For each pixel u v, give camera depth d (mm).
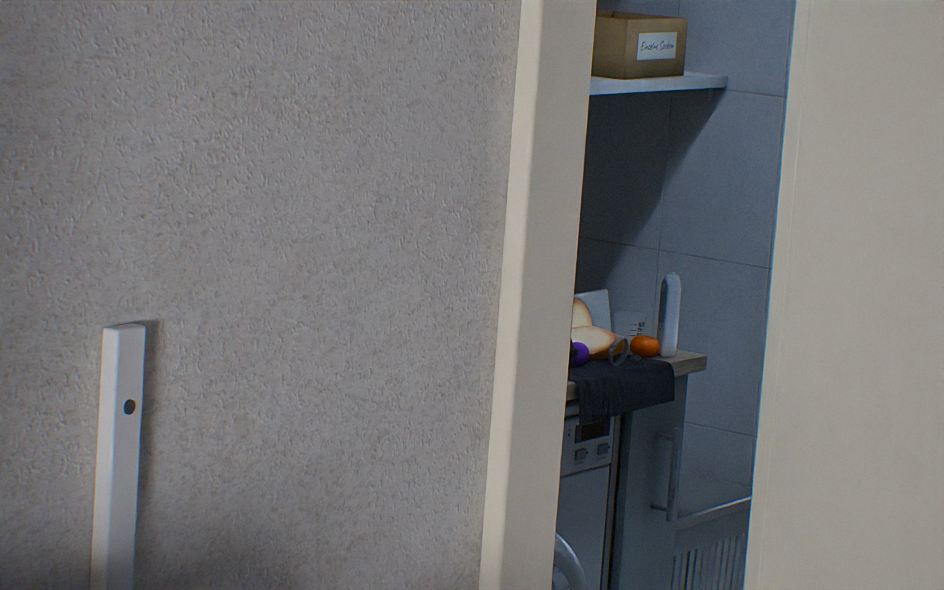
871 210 2360
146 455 1432
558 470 1729
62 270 1360
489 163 1645
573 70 1675
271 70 1468
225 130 1445
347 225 1542
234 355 1478
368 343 1574
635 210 5581
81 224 1366
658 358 4920
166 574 1460
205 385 1463
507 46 1642
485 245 1655
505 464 1682
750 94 5403
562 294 1702
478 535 1696
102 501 1399
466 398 1663
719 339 5494
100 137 1368
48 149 1340
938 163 2320
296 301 1515
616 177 5600
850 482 2396
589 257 5655
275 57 1469
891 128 2342
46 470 1373
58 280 1359
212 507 1483
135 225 1399
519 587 1713
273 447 1518
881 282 2361
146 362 1421
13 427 1349
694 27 5462
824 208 2386
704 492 5512
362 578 1604
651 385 4817
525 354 1679
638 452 4887
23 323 1344
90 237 1373
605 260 5634
